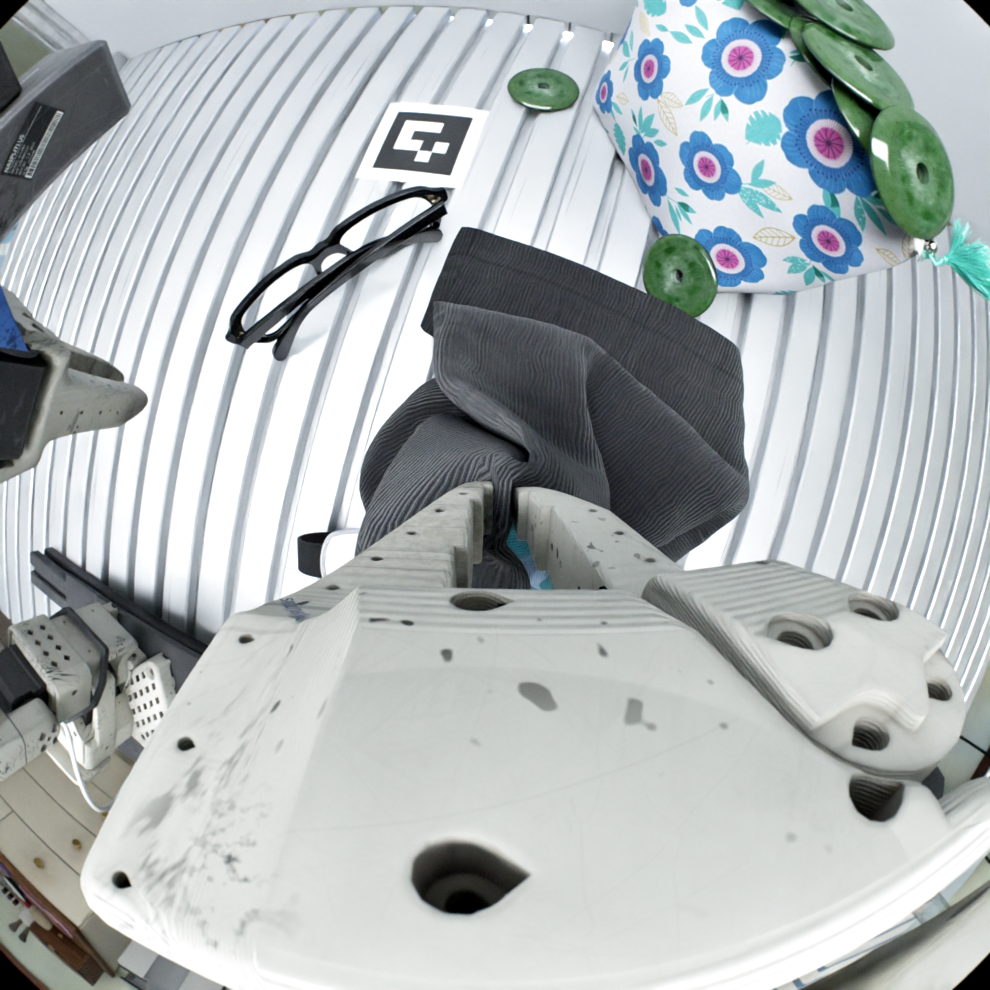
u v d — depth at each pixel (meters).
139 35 0.193
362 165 0.242
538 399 0.214
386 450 0.222
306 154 0.242
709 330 0.228
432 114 0.238
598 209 0.242
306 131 0.240
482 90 0.235
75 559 0.272
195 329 0.254
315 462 0.258
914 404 0.242
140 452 0.263
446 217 0.245
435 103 0.243
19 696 0.111
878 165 0.079
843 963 0.234
